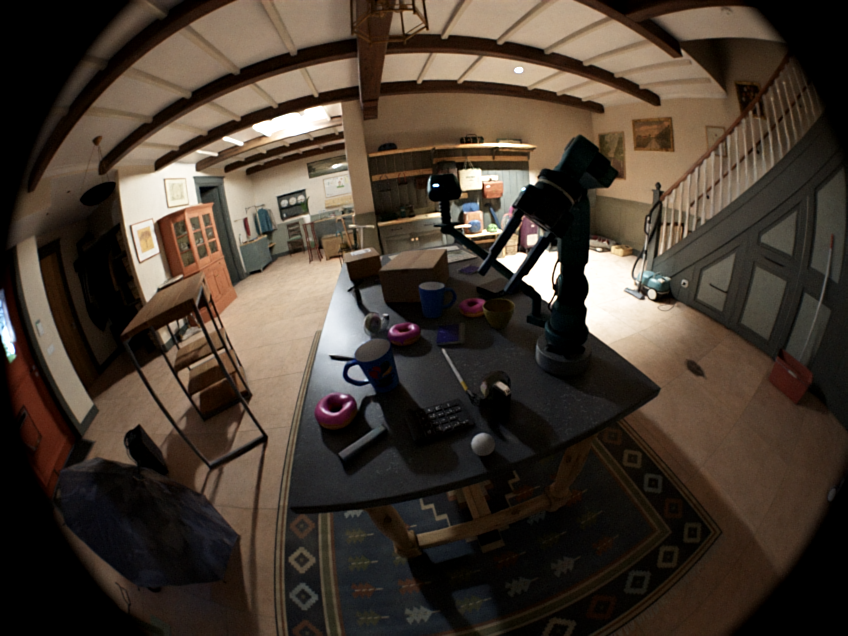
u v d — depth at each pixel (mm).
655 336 1873
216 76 1184
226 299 3730
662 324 2009
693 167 1673
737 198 1277
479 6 1140
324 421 513
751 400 942
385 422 546
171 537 376
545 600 531
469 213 3850
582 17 1054
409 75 2560
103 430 1002
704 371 1360
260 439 1340
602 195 4305
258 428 1324
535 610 501
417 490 395
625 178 3608
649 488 827
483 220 4201
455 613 541
